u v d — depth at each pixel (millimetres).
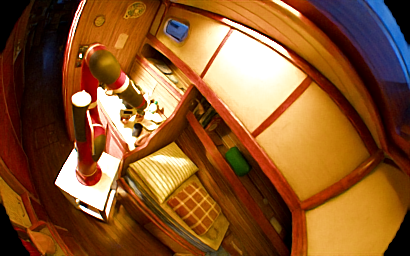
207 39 671
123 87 465
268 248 781
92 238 651
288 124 449
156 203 798
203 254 766
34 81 875
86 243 560
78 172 533
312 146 385
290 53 384
